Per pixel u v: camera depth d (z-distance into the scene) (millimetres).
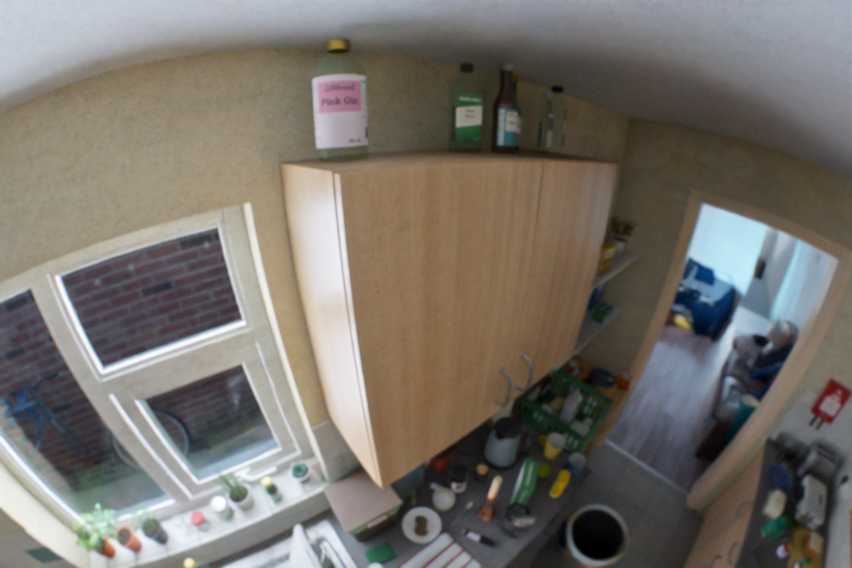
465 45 531
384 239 438
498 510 1099
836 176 620
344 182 369
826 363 806
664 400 2605
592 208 813
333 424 940
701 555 1035
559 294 869
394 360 545
